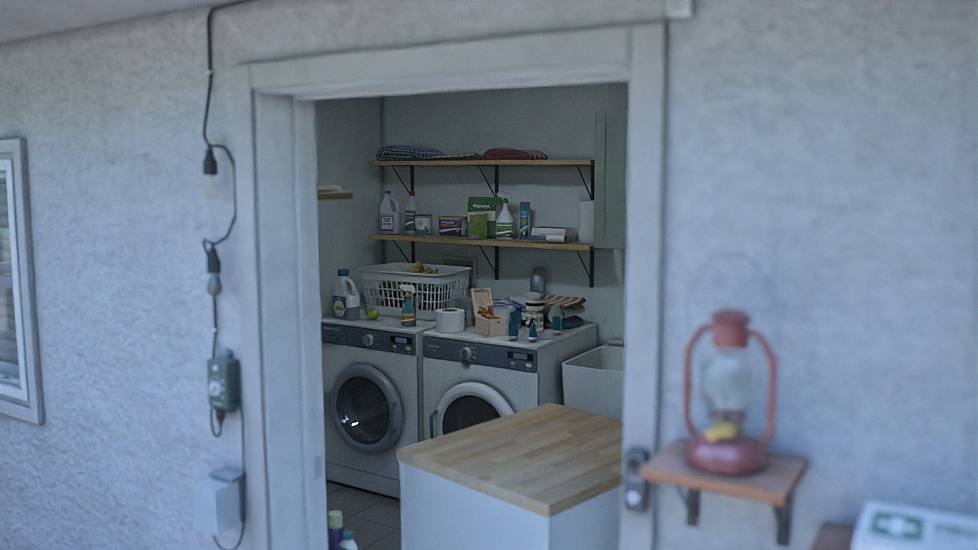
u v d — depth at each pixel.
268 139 2.090
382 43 1.827
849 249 1.364
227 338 2.194
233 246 2.146
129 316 2.415
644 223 1.532
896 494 1.361
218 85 2.116
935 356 1.310
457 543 2.512
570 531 2.311
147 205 2.318
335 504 4.538
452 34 1.729
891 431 1.357
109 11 2.150
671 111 1.501
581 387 4.099
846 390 1.389
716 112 1.458
